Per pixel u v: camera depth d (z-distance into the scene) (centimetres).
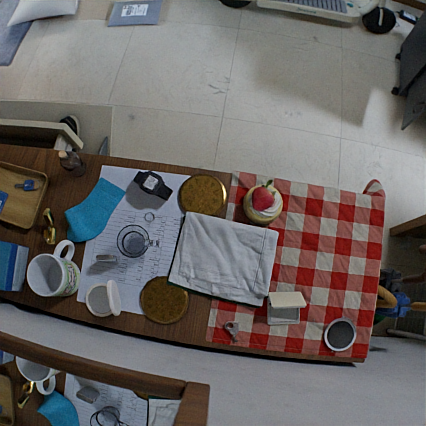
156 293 71.0
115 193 75.7
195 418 27.8
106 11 195.1
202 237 72.3
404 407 39.2
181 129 177.5
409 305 88.3
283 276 72.2
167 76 183.9
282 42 188.1
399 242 165.1
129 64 186.0
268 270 69.1
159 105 180.4
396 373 63.5
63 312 71.1
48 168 77.5
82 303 71.5
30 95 183.7
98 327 74.9
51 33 192.9
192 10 193.6
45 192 75.9
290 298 67.6
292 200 75.3
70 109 113.5
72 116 113.0
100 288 71.5
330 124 177.6
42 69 187.2
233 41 188.3
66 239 74.2
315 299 71.2
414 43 159.8
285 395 44.6
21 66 188.4
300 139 175.9
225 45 187.7
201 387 38.1
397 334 144.3
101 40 190.2
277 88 181.8
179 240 73.1
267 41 188.3
